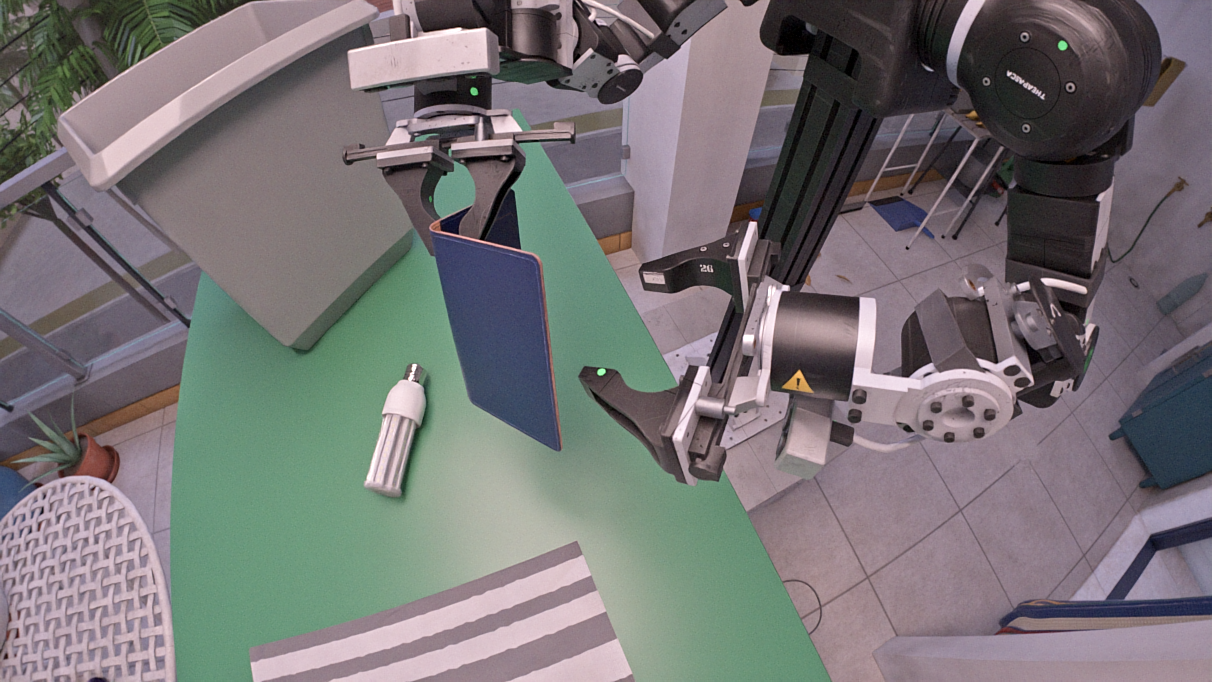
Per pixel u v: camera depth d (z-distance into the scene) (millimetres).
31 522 441
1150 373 1351
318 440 492
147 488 1133
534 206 704
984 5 173
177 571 392
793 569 1092
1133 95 135
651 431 208
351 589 405
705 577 424
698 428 205
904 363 199
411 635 386
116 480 1135
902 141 1749
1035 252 238
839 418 813
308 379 536
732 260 263
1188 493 897
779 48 327
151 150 247
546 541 443
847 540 1127
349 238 519
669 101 1018
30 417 988
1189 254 1447
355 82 219
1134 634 366
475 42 212
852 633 993
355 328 578
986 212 1939
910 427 206
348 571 415
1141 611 478
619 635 395
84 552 432
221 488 451
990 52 182
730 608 407
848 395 207
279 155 373
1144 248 1690
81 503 469
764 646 386
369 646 376
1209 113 1134
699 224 1363
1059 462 1214
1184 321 1531
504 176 283
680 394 205
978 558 1070
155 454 1200
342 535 435
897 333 1498
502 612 403
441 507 458
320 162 423
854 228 1789
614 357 557
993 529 1112
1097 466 1195
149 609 407
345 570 415
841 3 248
